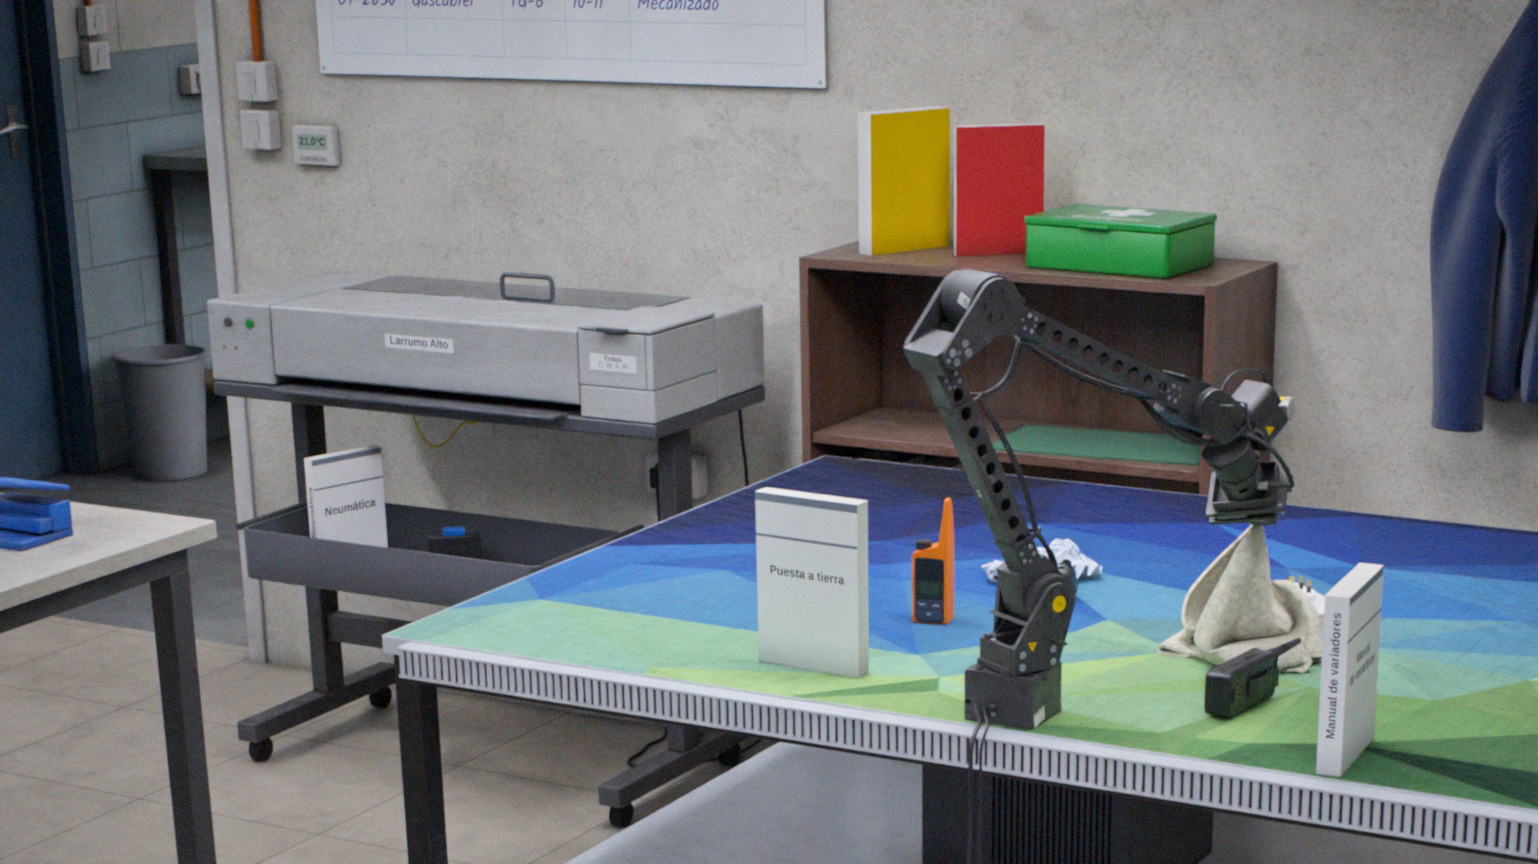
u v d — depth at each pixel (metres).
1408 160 4.705
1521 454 4.770
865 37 5.132
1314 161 4.787
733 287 5.441
